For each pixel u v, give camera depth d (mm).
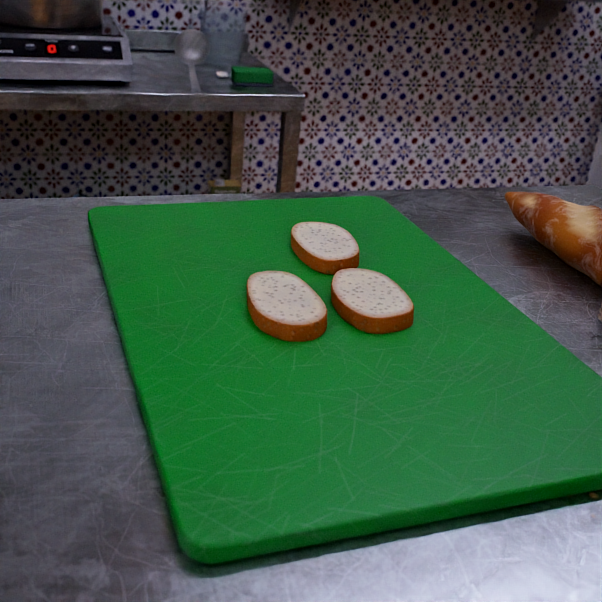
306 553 380
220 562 368
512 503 419
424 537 396
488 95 2670
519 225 818
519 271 710
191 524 374
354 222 754
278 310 553
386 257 684
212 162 2489
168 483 400
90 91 1711
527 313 634
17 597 343
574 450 452
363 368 515
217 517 380
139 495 407
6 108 1669
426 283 642
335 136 2573
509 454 444
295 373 503
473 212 843
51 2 1766
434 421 467
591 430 472
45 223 721
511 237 785
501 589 369
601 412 490
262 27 2348
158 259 642
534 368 532
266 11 2331
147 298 579
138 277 609
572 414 486
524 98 2716
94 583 353
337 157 2608
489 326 582
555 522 414
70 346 533
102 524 386
